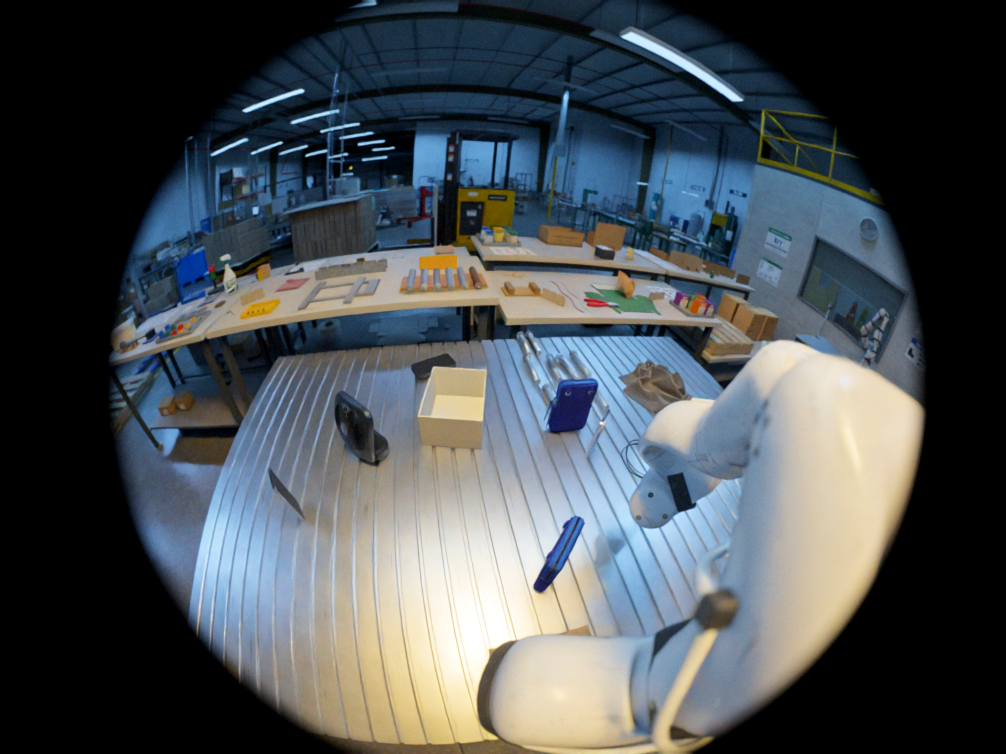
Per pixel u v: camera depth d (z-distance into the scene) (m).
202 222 8.009
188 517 0.858
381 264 1.418
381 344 2.133
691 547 0.569
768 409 0.080
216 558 0.352
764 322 2.238
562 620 0.454
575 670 0.109
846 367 0.054
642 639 0.133
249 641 0.244
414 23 3.482
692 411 0.299
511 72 8.237
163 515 0.751
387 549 0.525
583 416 0.826
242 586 0.337
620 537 0.600
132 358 0.648
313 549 0.483
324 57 3.994
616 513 0.652
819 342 2.057
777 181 2.432
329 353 1.050
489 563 0.537
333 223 4.031
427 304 1.176
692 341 2.070
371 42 3.985
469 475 0.709
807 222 2.215
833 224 1.801
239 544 0.413
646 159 14.028
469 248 5.056
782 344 0.147
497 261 1.885
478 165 19.601
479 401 0.920
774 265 3.018
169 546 0.642
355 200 3.923
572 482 0.719
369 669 0.308
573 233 2.227
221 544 0.388
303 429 0.738
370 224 4.713
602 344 1.291
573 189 16.960
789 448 0.059
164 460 1.035
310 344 2.073
